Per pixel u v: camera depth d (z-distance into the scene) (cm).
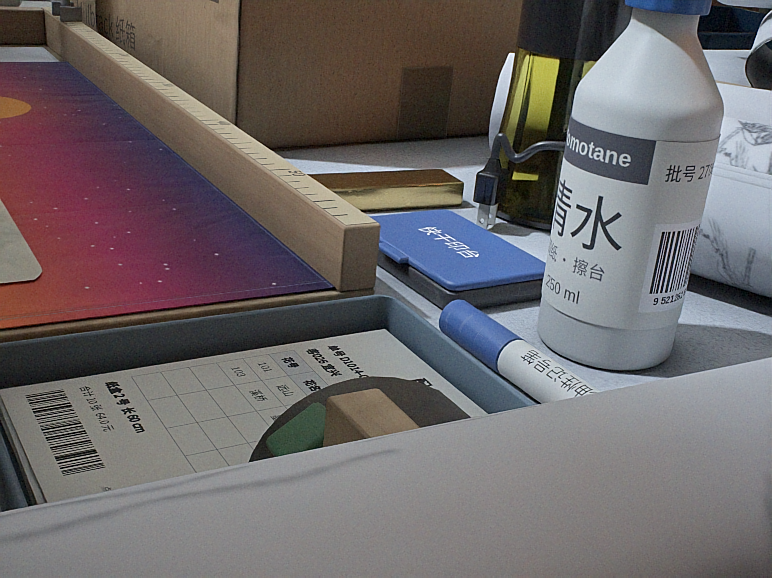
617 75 38.0
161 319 39.6
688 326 46.6
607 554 13.7
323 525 12.7
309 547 12.3
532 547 13.3
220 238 47.8
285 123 67.6
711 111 37.8
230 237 48.0
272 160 50.4
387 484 13.5
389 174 59.9
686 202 38.8
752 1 122.1
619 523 14.0
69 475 29.4
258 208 50.2
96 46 74.6
